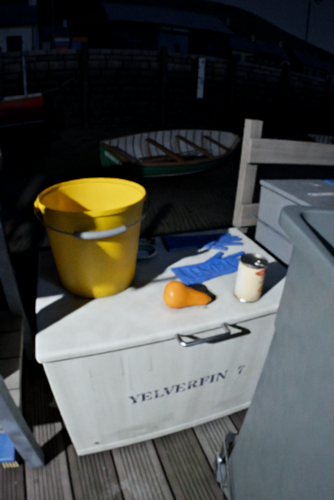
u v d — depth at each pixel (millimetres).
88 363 652
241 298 776
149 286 824
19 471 772
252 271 727
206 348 764
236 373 881
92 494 742
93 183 848
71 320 687
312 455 283
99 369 673
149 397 793
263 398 501
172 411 872
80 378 668
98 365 665
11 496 697
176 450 893
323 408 278
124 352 671
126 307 741
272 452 416
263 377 518
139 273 878
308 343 334
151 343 685
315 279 330
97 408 746
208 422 992
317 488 258
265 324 804
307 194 1019
